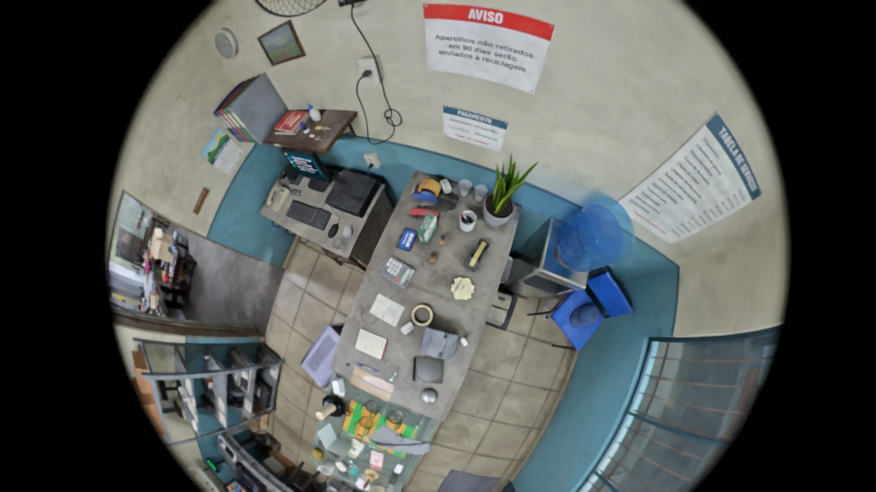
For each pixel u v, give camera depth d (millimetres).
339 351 950
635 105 359
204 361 869
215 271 2002
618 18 160
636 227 826
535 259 1140
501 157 872
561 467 953
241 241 1308
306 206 1363
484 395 1708
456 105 686
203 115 519
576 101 472
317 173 1253
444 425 1623
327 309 1919
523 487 1112
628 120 419
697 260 676
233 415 1095
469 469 1454
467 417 1646
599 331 1545
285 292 1955
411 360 947
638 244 930
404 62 545
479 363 1795
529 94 530
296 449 1407
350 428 825
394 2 311
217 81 470
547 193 964
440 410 876
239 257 2062
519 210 1146
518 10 276
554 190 920
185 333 703
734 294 326
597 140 560
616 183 678
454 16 342
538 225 1281
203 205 818
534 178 908
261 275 2001
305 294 1954
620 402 891
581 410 1228
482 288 1038
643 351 946
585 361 1546
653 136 400
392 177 1407
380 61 552
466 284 1019
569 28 267
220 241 1069
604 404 1028
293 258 2058
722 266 454
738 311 270
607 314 1527
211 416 737
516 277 1428
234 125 676
